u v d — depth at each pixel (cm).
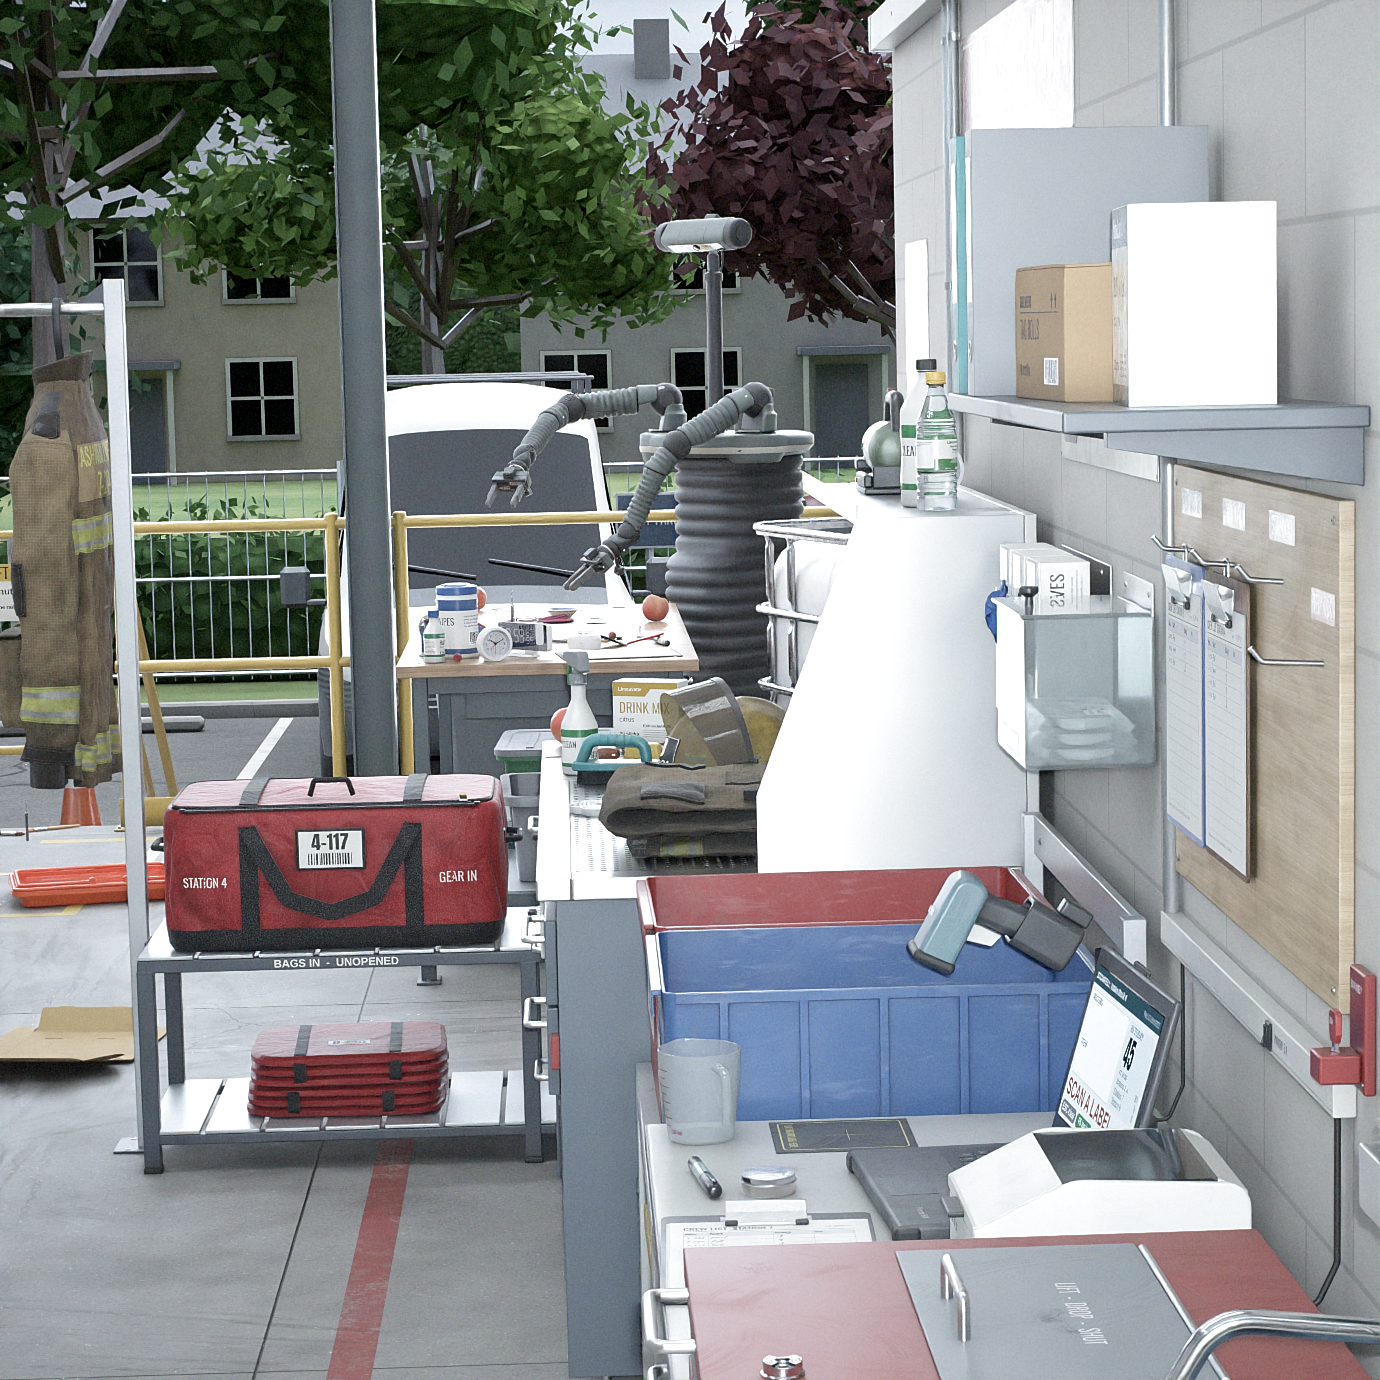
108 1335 575.0
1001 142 363.1
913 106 680.0
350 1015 841.8
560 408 1049.2
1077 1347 266.3
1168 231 308.5
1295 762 328.7
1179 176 364.9
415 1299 593.0
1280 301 337.3
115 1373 553.8
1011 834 504.4
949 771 502.9
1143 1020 357.1
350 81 1143.7
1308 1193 334.8
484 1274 607.9
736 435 1029.8
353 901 679.9
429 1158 694.3
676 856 516.3
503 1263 614.8
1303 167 325.2
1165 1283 282.5
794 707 500.9
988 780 503.3
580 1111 507.5
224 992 874.7
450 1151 699.8
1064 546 486.3
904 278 706.9
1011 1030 411.3
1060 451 490.4
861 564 498.9
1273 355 309.5
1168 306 309.3
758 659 1051.2
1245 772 347.8
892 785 502.8
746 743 570.8
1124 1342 267.3
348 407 1156.1
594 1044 506.4
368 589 1163.4
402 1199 661.6
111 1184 678.1
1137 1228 311.8
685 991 452.2
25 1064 792.3
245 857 680.3
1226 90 361.6
